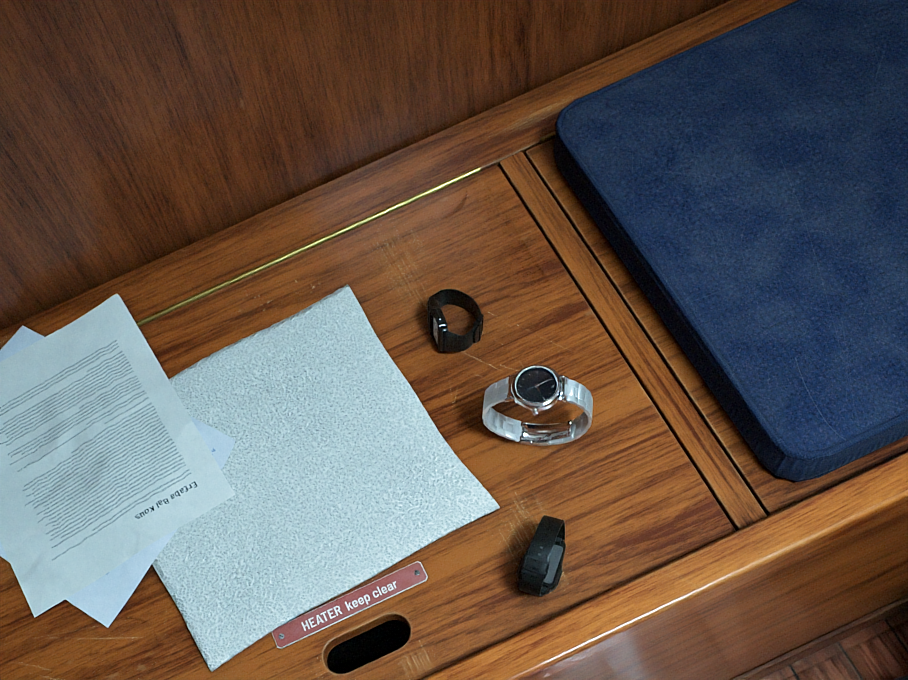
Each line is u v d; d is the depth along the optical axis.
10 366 0.958
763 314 0.810
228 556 0.849
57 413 0.933
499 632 0.791
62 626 0.849
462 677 0.759
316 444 0.878
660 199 0.870
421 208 0.967
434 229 0.955
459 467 0.847
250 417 0.898
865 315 0.793
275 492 0.866
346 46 0.876
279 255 0.970
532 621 0.791
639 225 0.866
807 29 0.919
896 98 0.867
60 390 0.942
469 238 0.945
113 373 0.941
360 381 0.894
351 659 1.369
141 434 0.904
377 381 0.892
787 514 0.771
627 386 0.859
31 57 0.766
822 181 0.846
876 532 0.858
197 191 0.945
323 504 0.853
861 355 0.782
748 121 0.882
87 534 0.878
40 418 0.934
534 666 0.755
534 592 0.773
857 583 1.032
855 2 0.924
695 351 0.837
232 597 0.832
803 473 0.784
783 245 0.830
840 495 0.771
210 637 0.820
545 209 0.945
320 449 0.875
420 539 0.826
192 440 0.895
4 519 0.897
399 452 0.862
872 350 0.782
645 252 0.854
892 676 1.268
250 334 0.939
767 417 0.780
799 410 0.775
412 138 1.001
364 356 0.904
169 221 0.963
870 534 0.855
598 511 0.819
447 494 0.839
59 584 0.864
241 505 0.866
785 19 0.930
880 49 0.893
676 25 1.010
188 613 0.832
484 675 0.757
